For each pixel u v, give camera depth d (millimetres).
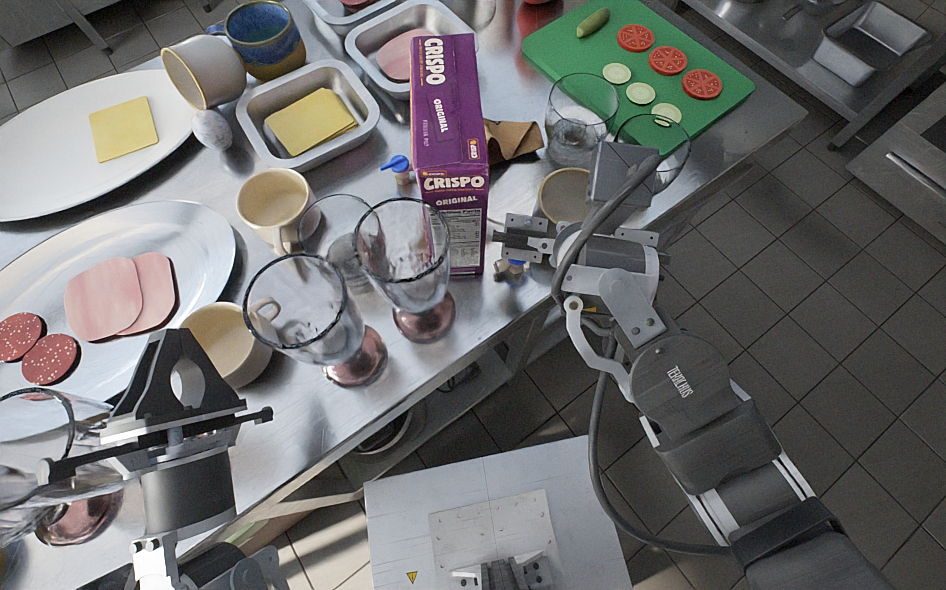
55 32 2026
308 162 586
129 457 297
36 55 1969
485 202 415
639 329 295
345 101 676
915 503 1241
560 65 686
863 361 1399
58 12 1754
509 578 632
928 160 1402
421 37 425
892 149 1465
